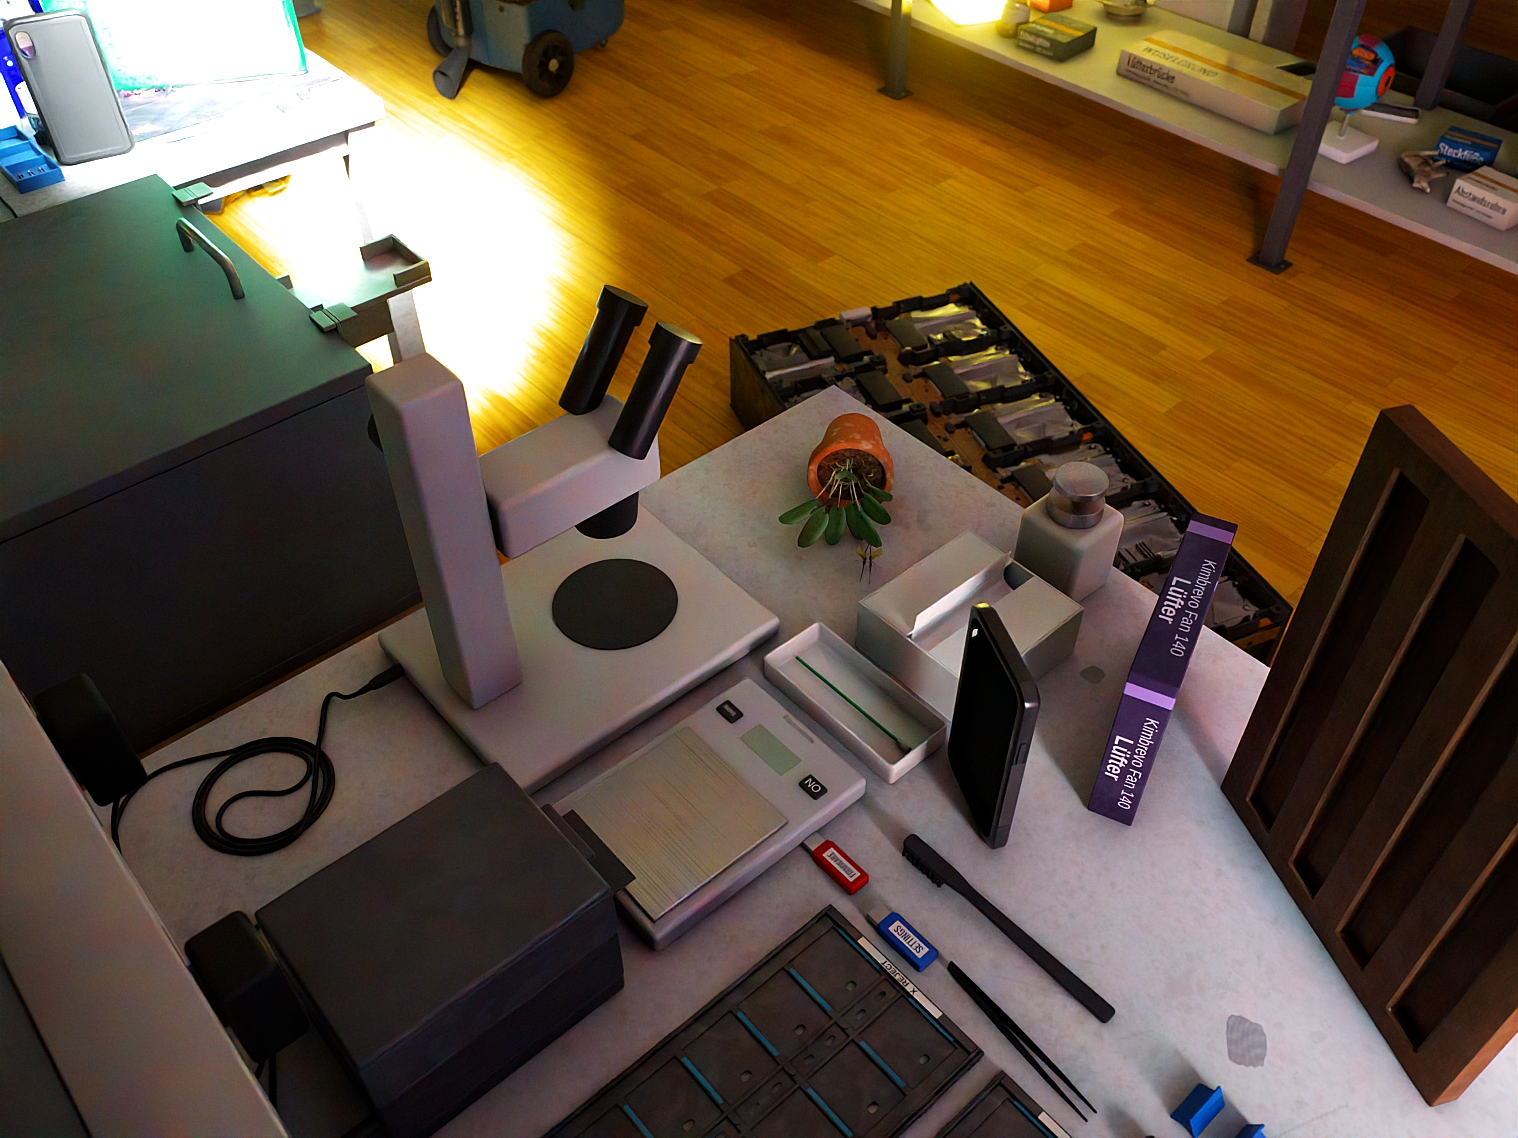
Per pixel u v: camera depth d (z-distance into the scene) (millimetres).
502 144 3233
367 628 1263
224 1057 549
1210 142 2838
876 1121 741
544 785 906
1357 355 2584
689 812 869
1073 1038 780
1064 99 3436
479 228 2932
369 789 911
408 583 1268
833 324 2405
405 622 998
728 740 917
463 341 2606
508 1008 713
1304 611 776
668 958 817
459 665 901
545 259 2836
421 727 951
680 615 1004
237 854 869
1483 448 2370
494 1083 749
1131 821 886
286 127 1572
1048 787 914
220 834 883
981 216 2982
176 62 1621
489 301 2713
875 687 978
